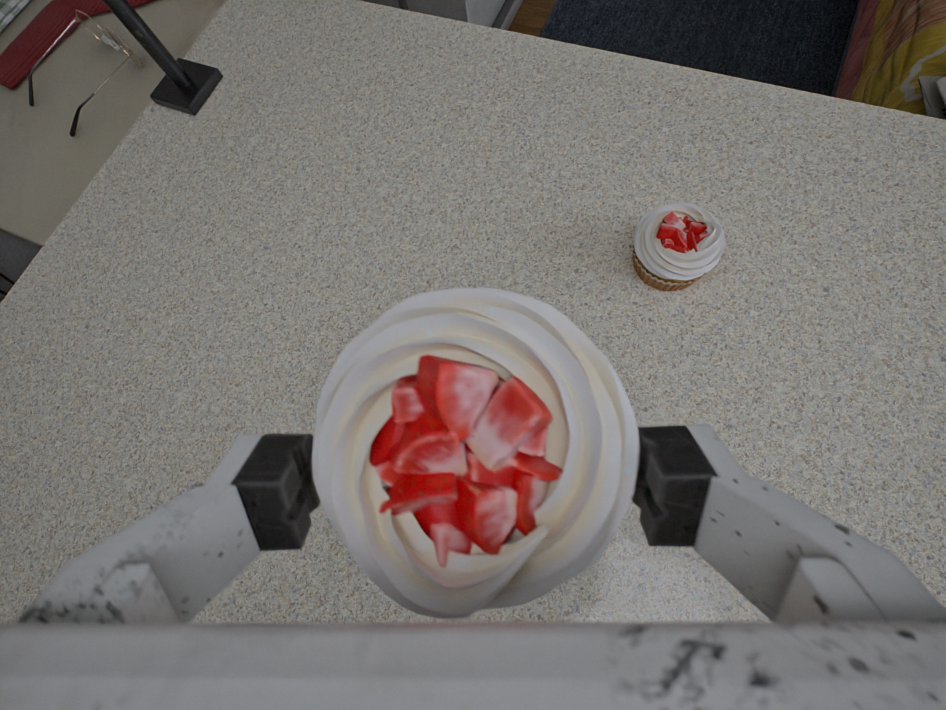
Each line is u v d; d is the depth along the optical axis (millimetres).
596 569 325
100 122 647
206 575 82
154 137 516
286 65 523
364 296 418
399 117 477
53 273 476
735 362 356
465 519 81
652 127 431
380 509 85
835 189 388
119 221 485
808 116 412
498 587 80
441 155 455
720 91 433
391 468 86
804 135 407
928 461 318
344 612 339
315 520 363
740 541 78
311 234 447
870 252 368
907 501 313
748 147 411
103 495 393
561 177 428
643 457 92
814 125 409
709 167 410
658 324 373
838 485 321
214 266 451
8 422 428
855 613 57
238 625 53
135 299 452
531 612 323
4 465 415
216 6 690
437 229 429
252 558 90
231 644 50
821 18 1434
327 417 88
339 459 86
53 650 50
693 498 82
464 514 81
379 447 86
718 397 350
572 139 439
